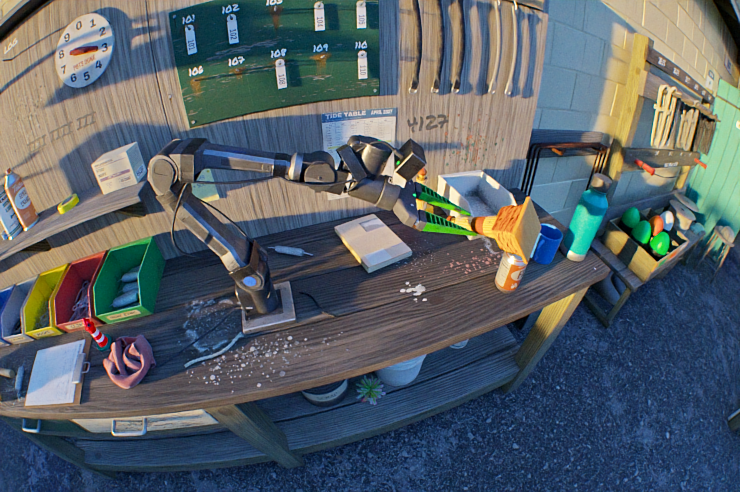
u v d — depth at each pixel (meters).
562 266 0.827
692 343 1.417
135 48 0.462
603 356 1.495
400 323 0.694
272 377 0.585
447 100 0.853
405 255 0.856
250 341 0.651
